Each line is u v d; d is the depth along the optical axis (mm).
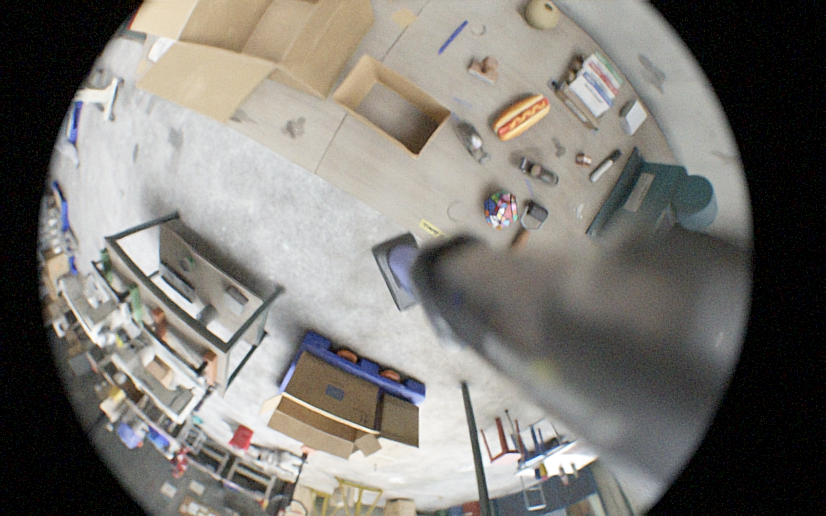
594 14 232
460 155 466
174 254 1289
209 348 890
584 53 305
